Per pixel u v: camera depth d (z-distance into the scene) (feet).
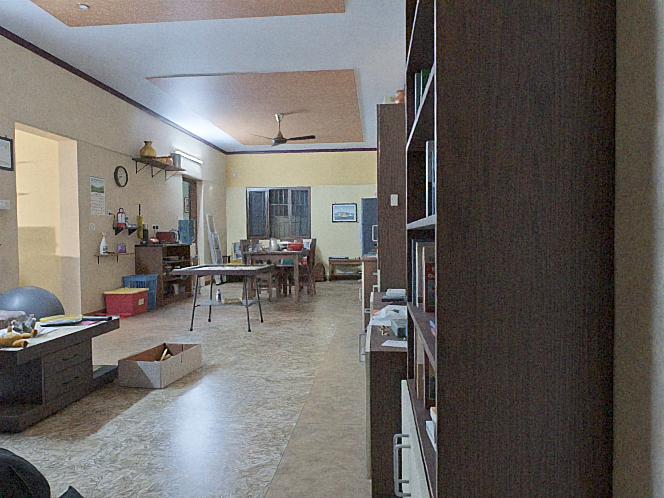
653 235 2.280
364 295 15.074
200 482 6.223
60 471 6.554
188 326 17.092
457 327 2.733
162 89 20.280
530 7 2.642
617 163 2.615
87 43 15.505
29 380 8.302
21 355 7.803
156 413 8.677
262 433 7.751
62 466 6.697
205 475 6.404
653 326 2.285
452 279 2.727
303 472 6.459
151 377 10.094
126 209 21.460
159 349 11.782
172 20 13.834
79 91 18.050
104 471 6.542
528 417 2.711
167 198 25.675
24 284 18.578
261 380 10.602
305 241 35.220
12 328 8.583
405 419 4.786
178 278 23.877
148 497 5.876
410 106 5.381
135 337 15.300
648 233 2.321
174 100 22.066
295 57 16.900
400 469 5.684
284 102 22.437
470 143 2.695
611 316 2.653
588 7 2.614
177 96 21.310
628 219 2.505
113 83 19.549
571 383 2.684
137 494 5.948
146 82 19.464
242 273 15.477
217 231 33.692
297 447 7.225
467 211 2.708
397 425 5.671
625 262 2.538
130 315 19.349
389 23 14.260
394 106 11.443
